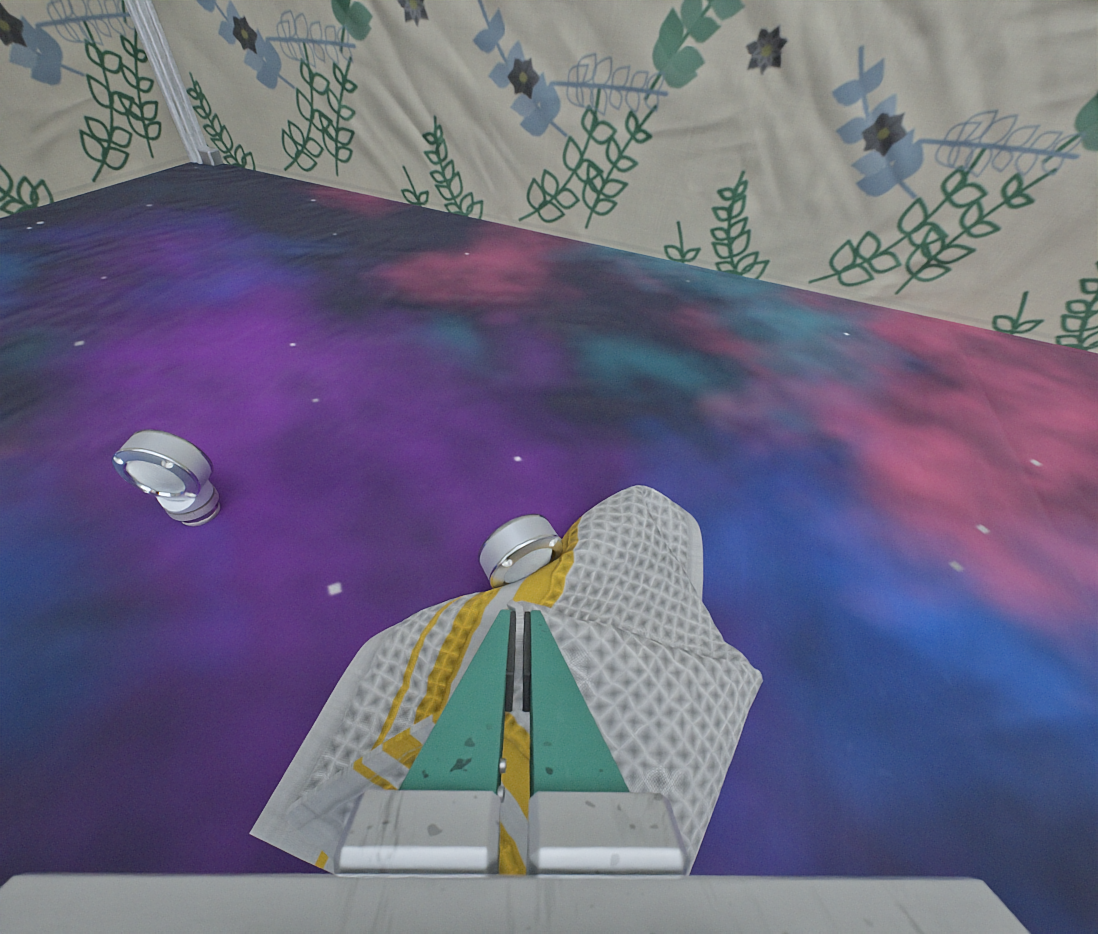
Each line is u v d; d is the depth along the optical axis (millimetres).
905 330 458
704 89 421
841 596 249
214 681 198
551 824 69
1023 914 166
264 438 296
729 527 275
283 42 512
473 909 53
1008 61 352
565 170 504
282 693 197
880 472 317
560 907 53
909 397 380
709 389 367
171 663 202
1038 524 295
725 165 454
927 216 429
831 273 486
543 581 197
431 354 372
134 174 578
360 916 52
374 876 56
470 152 524
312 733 186
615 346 400
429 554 248
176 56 562
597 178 499
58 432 287
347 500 268
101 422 295
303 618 219
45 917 50
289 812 141
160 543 240
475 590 236
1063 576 269
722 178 462
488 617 193
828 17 368
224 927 50
